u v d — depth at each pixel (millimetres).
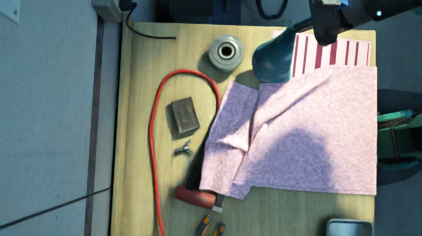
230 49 1236
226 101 1245
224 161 1210
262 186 1221
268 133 1210
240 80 1255
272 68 1108
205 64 1260
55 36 711
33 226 652
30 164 631
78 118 855
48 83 689
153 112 1238
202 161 1204
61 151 763
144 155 1240
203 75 1246
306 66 1254
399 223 2001
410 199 2010
